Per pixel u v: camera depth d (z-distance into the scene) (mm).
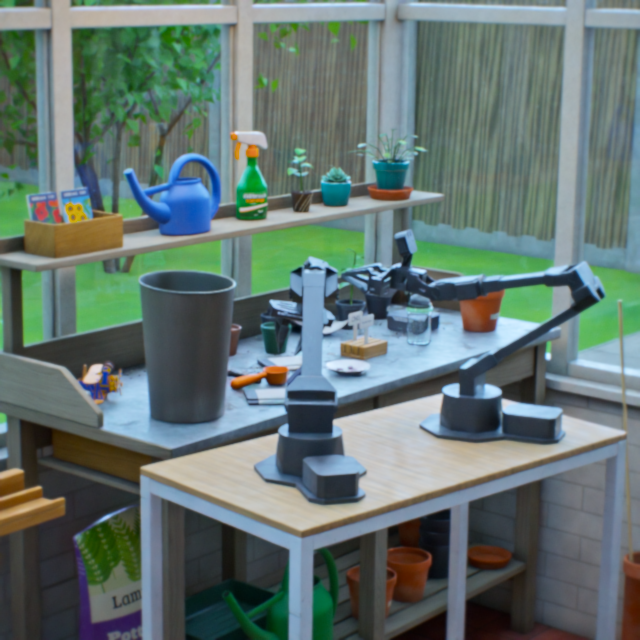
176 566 3417
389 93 4745
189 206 3862
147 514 3112
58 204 3663
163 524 3386
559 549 4630
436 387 4101
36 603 3769
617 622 4544
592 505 4533
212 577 4428
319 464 2961
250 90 4271
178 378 3441
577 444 3297
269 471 3063
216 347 3438
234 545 4303
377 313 4526
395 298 4756
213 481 3028
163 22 3990
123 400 3659
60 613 3995
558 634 4642
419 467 3130
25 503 3258
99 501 4041
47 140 3776
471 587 4406
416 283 3351
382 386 3845
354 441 3296
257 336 4309
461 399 3330
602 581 3458
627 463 4188
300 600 2802
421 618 4205
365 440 3304
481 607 4831
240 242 4334
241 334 4269
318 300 3182
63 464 3658
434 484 3028
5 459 3731
